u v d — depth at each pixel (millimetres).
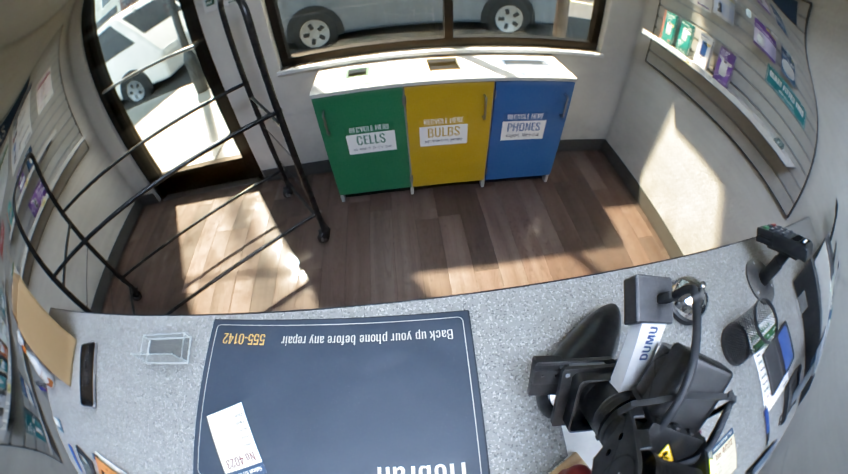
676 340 384
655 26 1226
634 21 1344
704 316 400
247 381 385
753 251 463
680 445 140
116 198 1695
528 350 405
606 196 1828
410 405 366
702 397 140
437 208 1818
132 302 1329
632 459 131
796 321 325
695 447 134
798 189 562
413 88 1349
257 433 339
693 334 159
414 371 394
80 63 958
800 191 548
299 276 1573
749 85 733
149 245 1756
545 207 1790
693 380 152
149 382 371
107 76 1209
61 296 1039
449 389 377
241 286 1544
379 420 355
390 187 1811
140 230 1852
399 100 1390
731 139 945
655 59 1323
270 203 1919
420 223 1755
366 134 1514
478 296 461
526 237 1662
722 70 831
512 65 1425
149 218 1923
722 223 1100
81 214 1316
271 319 449
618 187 1876
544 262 1559
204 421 342
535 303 448
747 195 917
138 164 1757
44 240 915
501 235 1678
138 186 1871
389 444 336
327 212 1842
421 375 390
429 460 322
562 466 291
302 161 1973
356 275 1566
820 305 216
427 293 1488
